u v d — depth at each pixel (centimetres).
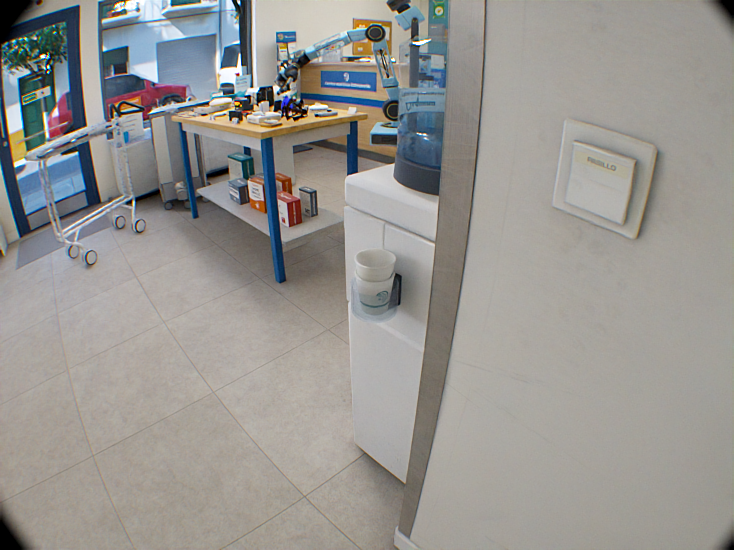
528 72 29.9
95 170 321.4
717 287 23.9
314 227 223.1
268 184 184.2
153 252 245.7
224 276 220.5
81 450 112.4
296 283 215.3
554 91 29.0
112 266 230.0
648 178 25.5
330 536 99.9
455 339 50.1
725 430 25.3
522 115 32.3
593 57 25.0
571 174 29.9
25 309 184.2
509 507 54.8
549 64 28.1
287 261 235.1
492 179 37.6
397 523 104.3
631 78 23.4
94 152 312.6
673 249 26.3
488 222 40.0
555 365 40.0
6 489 84.5
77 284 210.6
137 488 104.8
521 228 37.4
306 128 181.1
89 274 221.2
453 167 40.2
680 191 24.2
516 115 32.8
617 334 33.2
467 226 41.9
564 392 40.2
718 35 15.8
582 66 26.1
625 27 21.5
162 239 262.2
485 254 41.8
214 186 289.2
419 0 516.5
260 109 205.0
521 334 42.1
